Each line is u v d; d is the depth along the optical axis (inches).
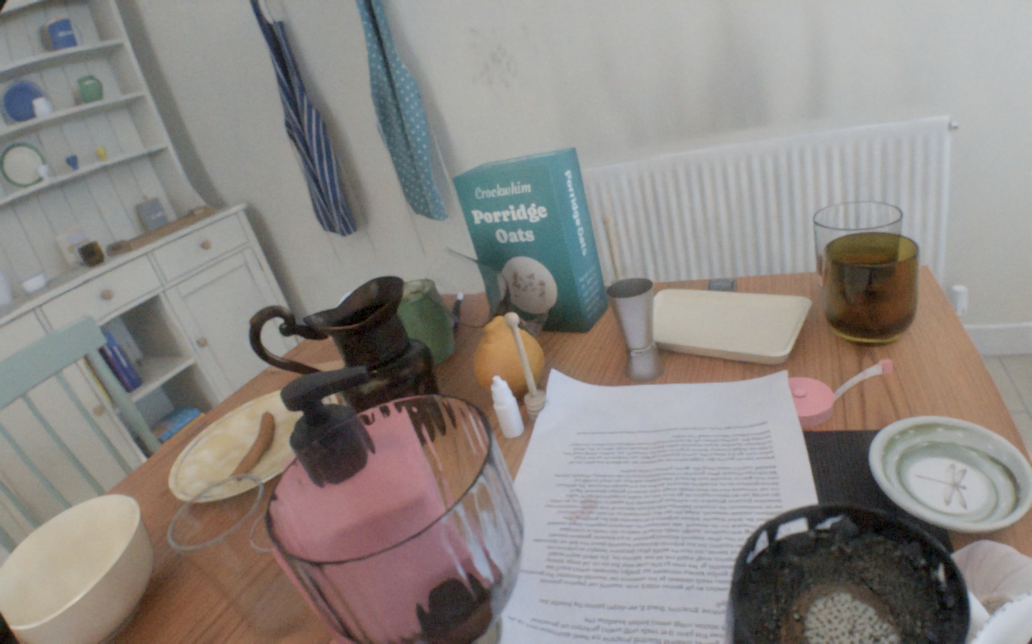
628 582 11.87
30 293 60.00
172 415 81.72
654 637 10.41
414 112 64.41
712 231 59.66
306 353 29.98
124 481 21.84
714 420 16.02
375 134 74.25
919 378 15.11
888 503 11.59
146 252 71.73
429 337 23.37
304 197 85.70
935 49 44.48
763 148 53.17
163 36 80.76
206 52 78.87
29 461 30.74
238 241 86.42
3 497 52.89
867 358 16.70
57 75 73.03
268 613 13.51
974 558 7.80
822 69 49.60
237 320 86.11
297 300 99.58
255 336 16.32
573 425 17.72
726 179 56.26
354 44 68.44
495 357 18.91
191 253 78.74
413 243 81.37
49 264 73.14
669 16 52.84
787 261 57.87
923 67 45.69
